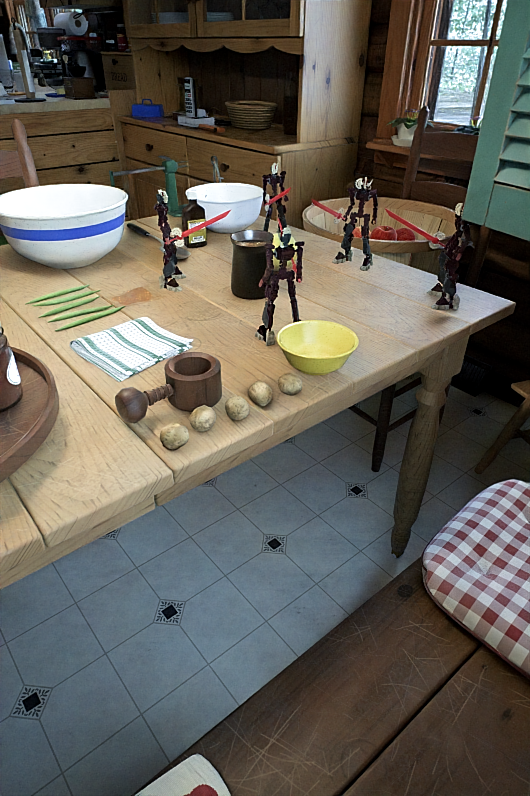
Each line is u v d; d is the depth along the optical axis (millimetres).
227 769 614
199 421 642
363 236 1113
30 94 2584
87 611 1285
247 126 2246
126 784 986
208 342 855
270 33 1855
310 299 1001
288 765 618
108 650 1203
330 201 1623
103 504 556
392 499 1605
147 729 1065
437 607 792
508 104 621
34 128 2594
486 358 2064
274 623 1261
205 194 1402
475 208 698
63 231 1024
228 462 750
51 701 1109
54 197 1218
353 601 1311
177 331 887
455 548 830
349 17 1851
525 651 694
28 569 604
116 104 2747
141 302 986
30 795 971
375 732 648
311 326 819
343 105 2005
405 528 1321
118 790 978
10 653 1196
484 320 939
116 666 1172
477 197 691
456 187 1582
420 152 1639
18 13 4408
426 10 1800
